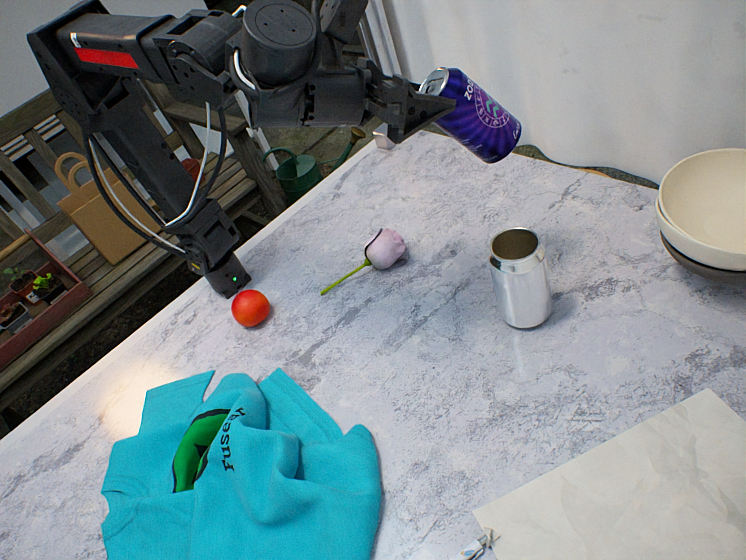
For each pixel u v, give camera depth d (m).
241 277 0.927
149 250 1.812
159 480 0.711
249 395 0.694
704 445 0.551
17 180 1.830
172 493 0.669
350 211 0.996
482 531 0.557
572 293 0.727
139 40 0.560
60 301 1.662
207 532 0.619
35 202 1.880
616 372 0.632
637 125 0.781
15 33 1.841
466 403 0.661
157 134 0.761
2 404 1.595
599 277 0.731
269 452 0.632
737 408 0.566
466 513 0.574
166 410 0.789
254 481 0.623
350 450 0.630
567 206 0.841
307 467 0.642
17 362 1.605
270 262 0.962
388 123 0.512
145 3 2.097
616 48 0.733
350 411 0.702
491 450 0.612
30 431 0.849
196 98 3.827
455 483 0.599
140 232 0.865
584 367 0.648
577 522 0.536
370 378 0.728
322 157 2.776
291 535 0.607
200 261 0.854
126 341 0.935
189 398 0.793
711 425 0.562
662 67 0.695
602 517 0.533
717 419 0.564
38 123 1.824
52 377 2.221
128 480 0.717
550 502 0.556
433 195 0.957
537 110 0.894
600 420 0.599
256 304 0.836
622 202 0.813
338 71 0.545
